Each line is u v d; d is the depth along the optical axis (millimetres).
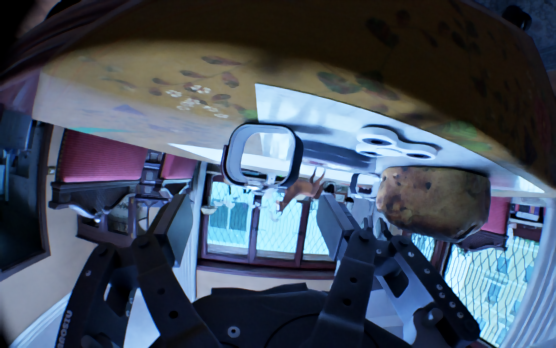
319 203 125
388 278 94
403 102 91
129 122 184
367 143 153
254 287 2746
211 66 73
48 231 927
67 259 1233
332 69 76
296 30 69
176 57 61
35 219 1121
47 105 68
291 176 165
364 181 834
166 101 120
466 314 57
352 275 63
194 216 2321
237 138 175
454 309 59
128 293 53
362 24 77
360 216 3044
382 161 275
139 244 55
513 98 123
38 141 988
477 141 116
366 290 58
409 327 62
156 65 65
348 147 222
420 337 55
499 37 118
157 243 60
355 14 76
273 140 241
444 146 147
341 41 75
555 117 172
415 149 150
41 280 650
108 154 397
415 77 87
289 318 51
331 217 106
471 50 103
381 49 81
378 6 79
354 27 76
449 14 96
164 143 393
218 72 80
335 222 101
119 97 100
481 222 219
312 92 98
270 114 141
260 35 65
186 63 68
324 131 171
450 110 96
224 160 169
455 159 179
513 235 1388
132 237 1828
